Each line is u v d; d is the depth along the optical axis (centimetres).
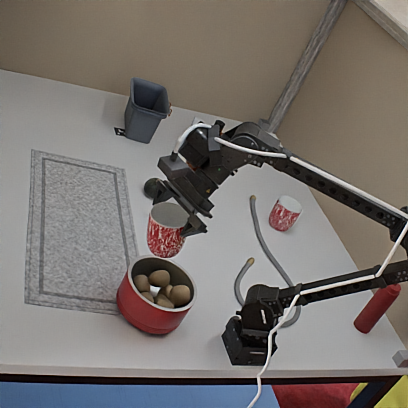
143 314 133.7
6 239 143.1
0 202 152.3
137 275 145.5
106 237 158.3
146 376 132.3
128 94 225.7
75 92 212.3
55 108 198.6
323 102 226.3
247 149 114.5
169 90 229.7
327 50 228.2
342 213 208.1
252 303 133.9
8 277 134.2
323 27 225.7
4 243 141.8
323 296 132.4
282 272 176.6
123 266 152.3
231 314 155.3
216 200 194.7
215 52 224.6
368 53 206.8
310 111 232.9
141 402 198.9
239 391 220.1
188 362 136.7
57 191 164.7
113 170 183.6
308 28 228.8
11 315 126.3
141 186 183.7
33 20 196.6
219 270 167.5
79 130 194.0
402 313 177.1
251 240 185.1
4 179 159.9
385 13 196.5
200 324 147.9
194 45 220.2
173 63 222.6
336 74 221.4
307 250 193.5
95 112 207.1
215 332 147.8
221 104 240.6
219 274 166.1
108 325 135.6
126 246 158.8
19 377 122.0
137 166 191.4
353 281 127.4
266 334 136.3
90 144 190.3
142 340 136.3
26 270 137.6
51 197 161.7
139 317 134.5
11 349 119.6
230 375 141.7
